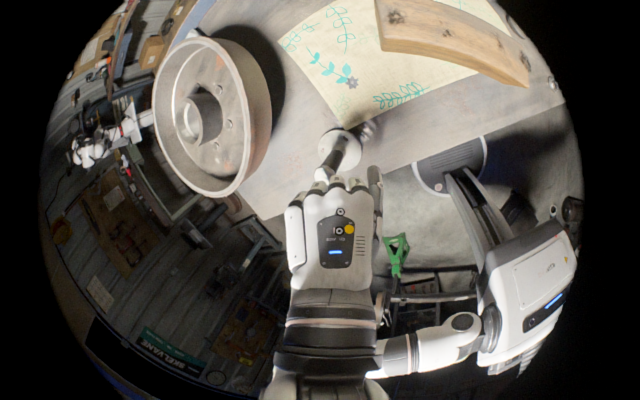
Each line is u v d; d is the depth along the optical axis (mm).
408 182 1155
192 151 351
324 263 115
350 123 297
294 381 54
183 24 165
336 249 118
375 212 149
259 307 1827
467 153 646
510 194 748
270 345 2026
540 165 408
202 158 351
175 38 194
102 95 550
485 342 95
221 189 312
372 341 69
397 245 1560
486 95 146
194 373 946
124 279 921
